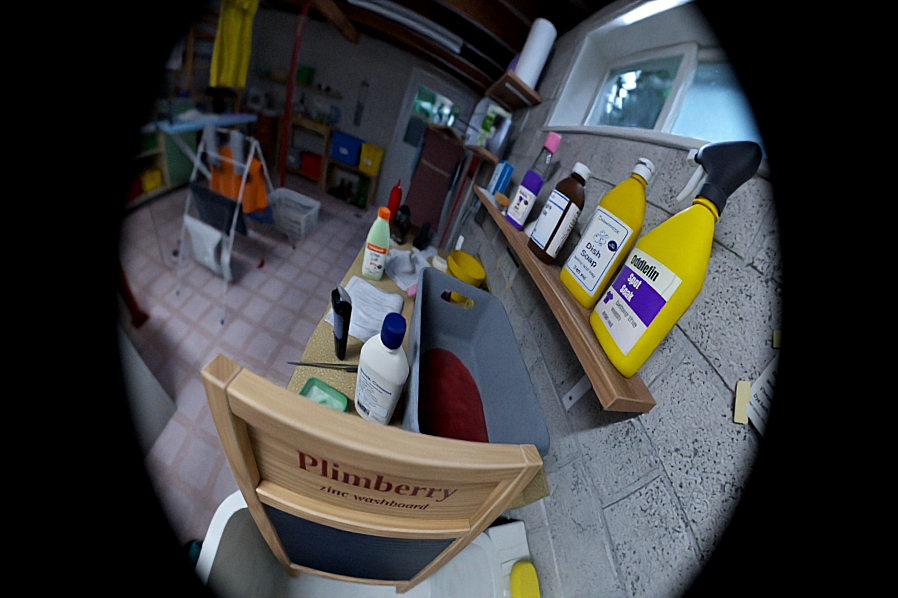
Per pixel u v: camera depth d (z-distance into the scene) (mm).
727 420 94
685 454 129
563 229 319
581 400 311
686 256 121
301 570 203
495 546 269
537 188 436
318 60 2071
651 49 317
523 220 475
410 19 1246
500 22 1020
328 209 2477
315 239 1926
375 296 545
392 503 154
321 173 2583
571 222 313
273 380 898
